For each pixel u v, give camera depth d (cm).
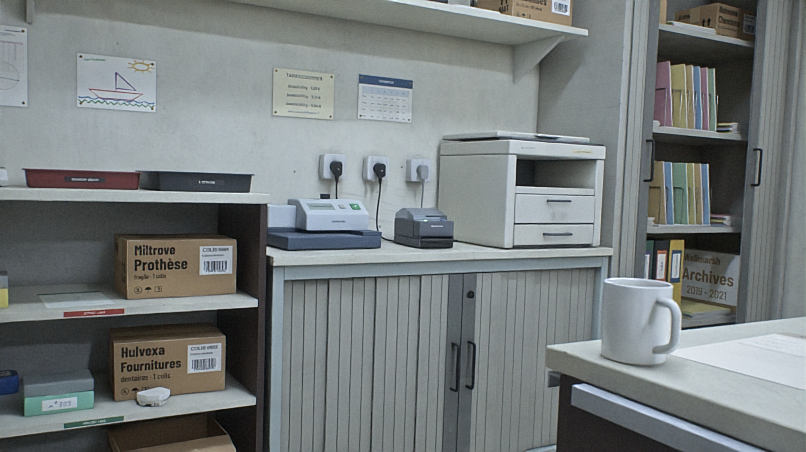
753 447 66.4
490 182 224.8
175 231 209.5
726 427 69.2
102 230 199.5
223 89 214.0
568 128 259.1
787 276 290.6
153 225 206.2
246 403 182.1
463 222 238.3
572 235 232.0
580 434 86.9
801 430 62.7
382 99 240.5
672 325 79.9
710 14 279.9
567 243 231.2
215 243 184.8
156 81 204.3
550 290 231.5
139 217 204.1
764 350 93.3
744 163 302.9
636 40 239.1
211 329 194.2
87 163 197.1
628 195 243.3
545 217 225.7
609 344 85.4
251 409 187.1
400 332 203.4
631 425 76.9
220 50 212.7
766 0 270.9
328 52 229.8
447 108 254.1
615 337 84.5
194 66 209.3
